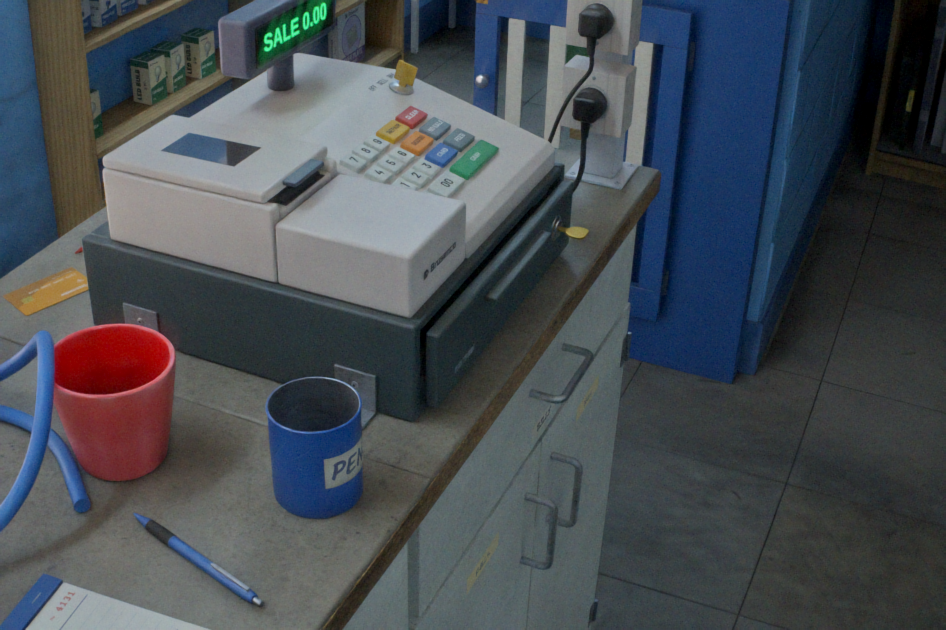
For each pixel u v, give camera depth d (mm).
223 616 857
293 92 1234
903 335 2922
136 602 864
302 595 878
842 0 2845
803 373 2772
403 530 960
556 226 1237
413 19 4396
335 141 1150
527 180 1203
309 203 1055
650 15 2354
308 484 930
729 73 2376
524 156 1224
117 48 2936
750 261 2560
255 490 976
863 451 2529
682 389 2709
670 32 2354
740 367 2764
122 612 840
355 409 957
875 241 3333
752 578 2206
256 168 1052
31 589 852
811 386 2729
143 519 928
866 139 3946
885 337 2912
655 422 2604
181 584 882
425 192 1114
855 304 3040
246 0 3300
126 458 959
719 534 2305
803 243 3143
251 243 1044
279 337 1072
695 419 2615
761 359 2817
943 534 2304
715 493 2408
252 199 1021
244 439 1031
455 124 1236
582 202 1421
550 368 1315
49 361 925
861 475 2461
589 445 1583
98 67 2888
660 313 2715
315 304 1036
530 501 1346
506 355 1150
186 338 1123
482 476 1182
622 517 2344
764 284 2635
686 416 2624
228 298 1075
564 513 1547
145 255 1095
